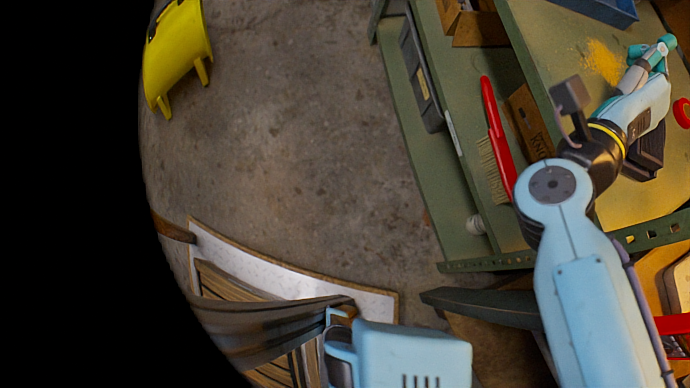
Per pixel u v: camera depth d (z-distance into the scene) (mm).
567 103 283
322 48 1211
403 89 1172
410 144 1108
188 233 479
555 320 232
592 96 581
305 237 928
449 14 855
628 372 180
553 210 287
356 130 1170
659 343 206
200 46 702
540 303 251
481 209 767
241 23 1039
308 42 1187
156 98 543
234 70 972
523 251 655
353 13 1338
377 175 1147
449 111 812
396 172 1186
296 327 266
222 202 789
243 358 101
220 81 922
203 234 585
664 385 178
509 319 543
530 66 555
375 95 1258
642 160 504
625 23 687
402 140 1245
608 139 345
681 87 746
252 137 944
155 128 625
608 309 220
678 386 352
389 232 1087
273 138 991
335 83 1191
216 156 831
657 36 783
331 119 1135
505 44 965
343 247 984
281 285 689
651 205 550
